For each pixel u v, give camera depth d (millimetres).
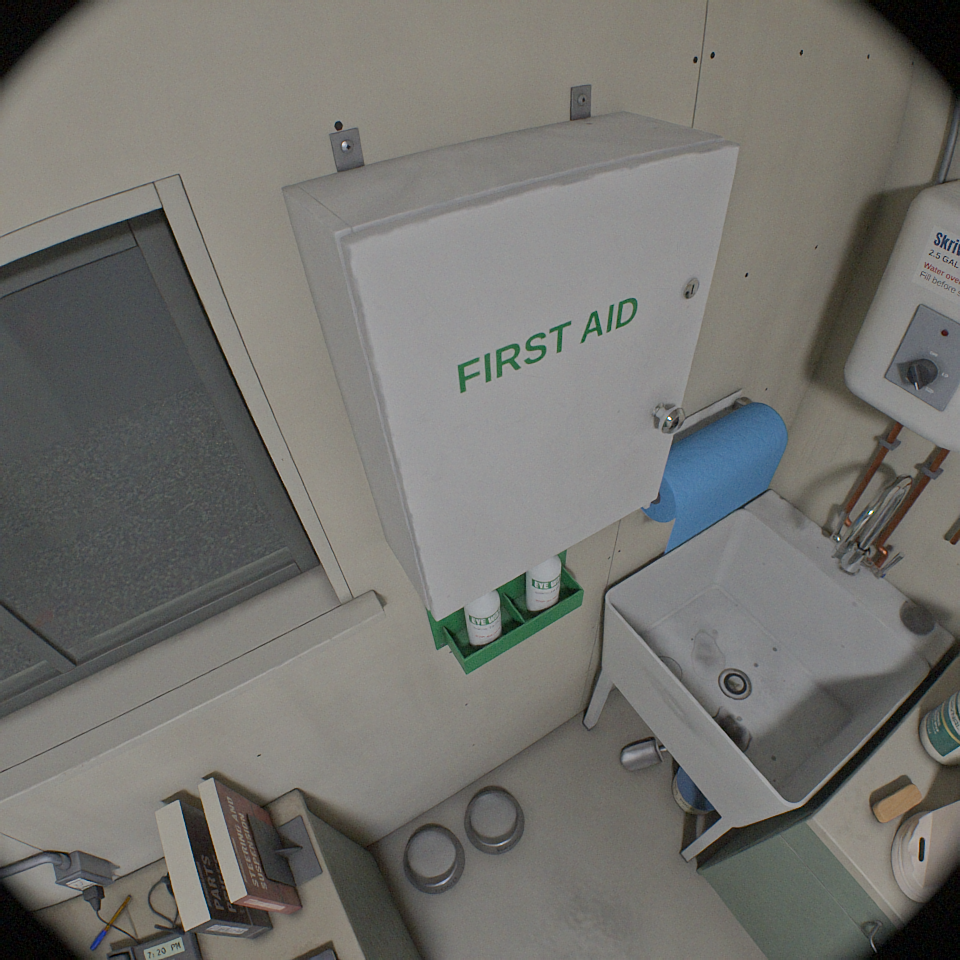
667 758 1734
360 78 386
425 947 1410
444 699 1178
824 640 1273
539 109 475
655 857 1532
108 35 286
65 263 419
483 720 1395
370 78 390
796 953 1079
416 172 402
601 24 448
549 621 991
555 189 365
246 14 322
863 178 807
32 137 299
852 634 1190
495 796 1693
